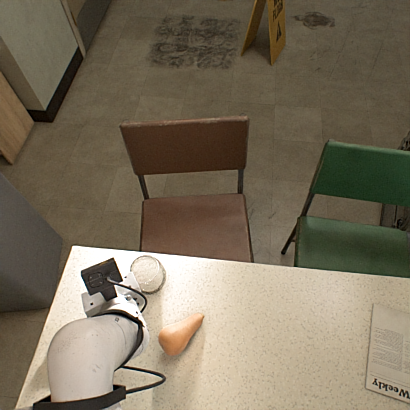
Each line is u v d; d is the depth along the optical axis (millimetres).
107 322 434
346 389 755
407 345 795
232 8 2823
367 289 869
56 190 1913
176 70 2429
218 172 1973
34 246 1449
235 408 737
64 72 2268
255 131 2132
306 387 757
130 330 500
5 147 1926
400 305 848
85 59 2494
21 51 1828
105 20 2741
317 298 858
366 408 737
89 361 369
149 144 1075
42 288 1486
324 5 2841
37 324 1544
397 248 1208
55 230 1785
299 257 1193
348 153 984
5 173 1973
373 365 774
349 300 855
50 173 1972
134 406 740
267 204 1862
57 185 1930
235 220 1267
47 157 2032
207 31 2663
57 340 382
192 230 1246
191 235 1236
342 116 2196
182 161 1144
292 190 1908
